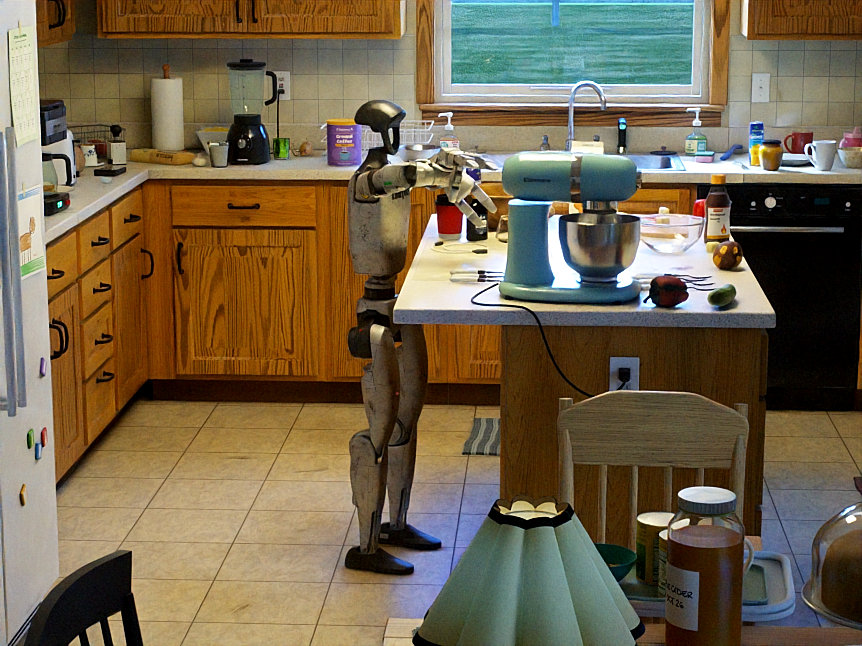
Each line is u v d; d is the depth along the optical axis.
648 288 4.782
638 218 4.703
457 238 5.553
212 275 7.227
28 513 4.812
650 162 7.510
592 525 4.680
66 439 6.038
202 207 7.175
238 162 7.224
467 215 5.434
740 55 7.537
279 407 7.341
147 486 6.319
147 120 7.741
